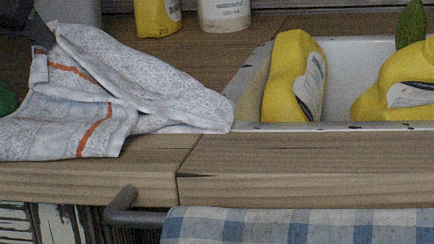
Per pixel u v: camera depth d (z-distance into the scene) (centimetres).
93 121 69.2
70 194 64.1
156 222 57.0
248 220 55.9
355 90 102.1
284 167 62.4
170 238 56.1
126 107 71.0
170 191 62.8
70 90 72.5
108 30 114.3
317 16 115.9
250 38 104.9
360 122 71.0
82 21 87.4
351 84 101.9
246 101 82.3
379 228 54.6
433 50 85.2
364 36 101.9
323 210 55.8
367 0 116.6
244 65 91.5
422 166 61.1
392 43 99.8
